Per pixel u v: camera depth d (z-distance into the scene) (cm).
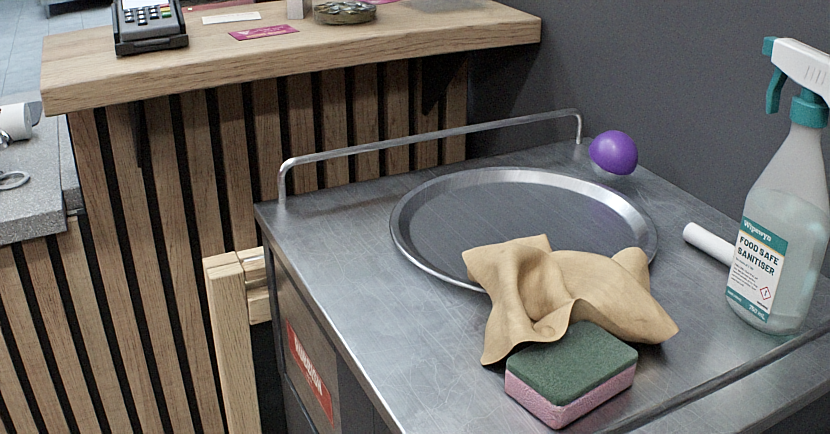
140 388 129.8
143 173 115.7
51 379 121.1
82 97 87.2
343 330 66.8
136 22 95.2
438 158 139.2
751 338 64.3
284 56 96.8
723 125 83.6
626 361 57.2
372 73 124.0
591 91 105.7
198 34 104.6
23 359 117.2
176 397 134.1
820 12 67.0
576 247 79.4
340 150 89.8
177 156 117.1
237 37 101.6
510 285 60.9
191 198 121.2
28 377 119.0
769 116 76.8
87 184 110.5
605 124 104.4
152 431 134.9
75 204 114.4
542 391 54.7
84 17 675.4
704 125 86.5
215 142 119.0
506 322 59.7
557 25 109.5
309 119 122.6
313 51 98.2
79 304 117.9
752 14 75.6
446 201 89.3
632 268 68.7
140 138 113.1
